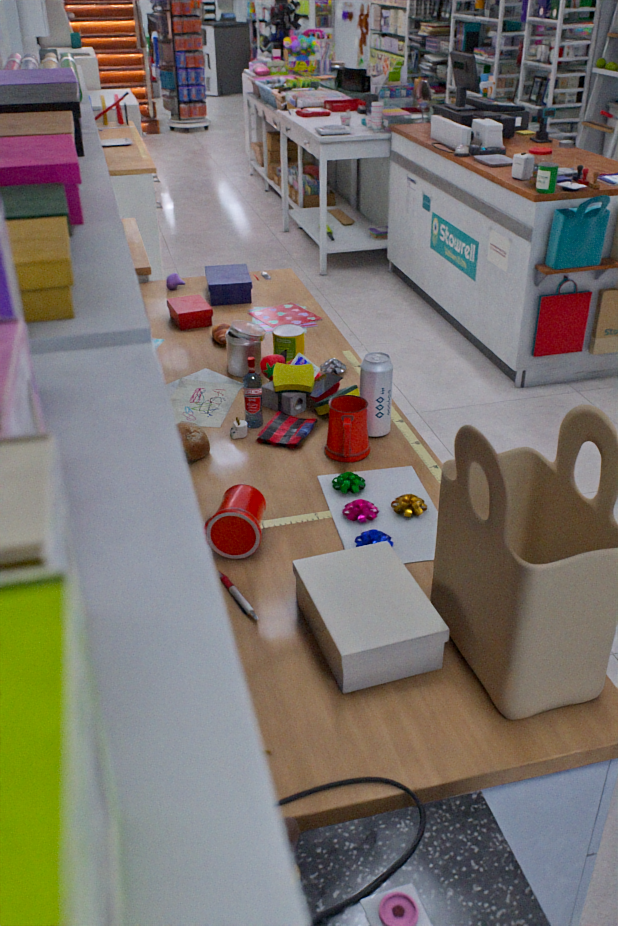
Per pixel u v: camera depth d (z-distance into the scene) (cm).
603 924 180.1
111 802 25.9
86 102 170.9
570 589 102.2
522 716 110.8
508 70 692.8
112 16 1061.1
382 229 566.9
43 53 514.2
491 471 101.5
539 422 373.6
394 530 148.6
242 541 140.5
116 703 32.7
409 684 117.3
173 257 586.1
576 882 126.7
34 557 26.0
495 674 111.6
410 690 116.4
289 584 136.3
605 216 357.5
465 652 119.6
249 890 26.1
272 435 176.3
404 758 106.5
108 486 46.2
